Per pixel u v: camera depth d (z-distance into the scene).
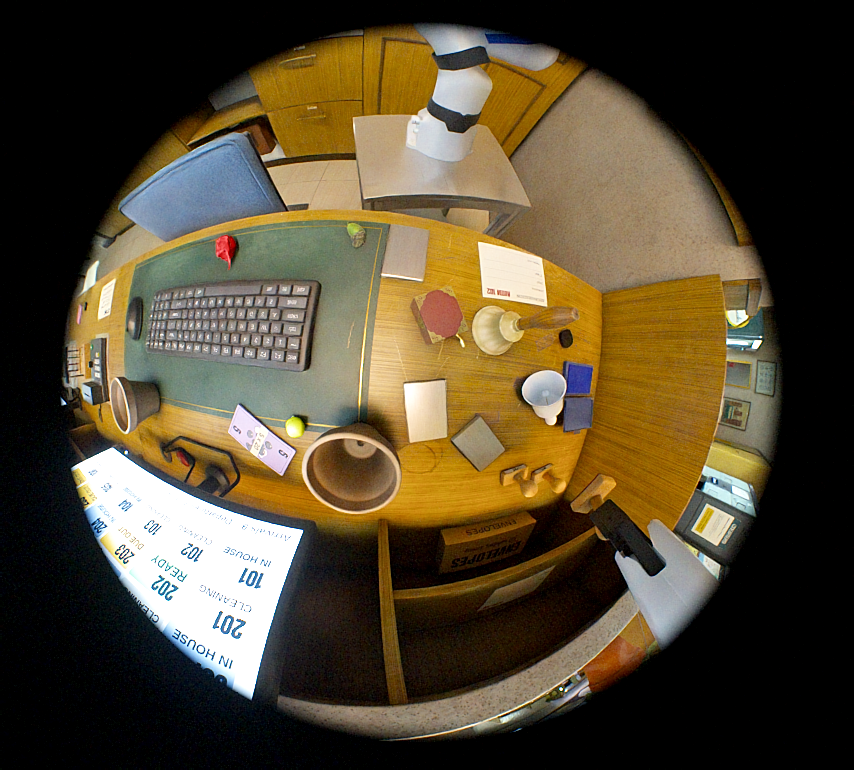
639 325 0.255
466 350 0.297
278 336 0.224
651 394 0.230
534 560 0.217
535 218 0.589
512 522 0.351
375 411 0.283
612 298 0.316
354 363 0.268
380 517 0.312
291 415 0.259
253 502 0.260
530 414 0.339
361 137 0.243
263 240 0.206
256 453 0.247
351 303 0.255
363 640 0.156
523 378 0.324
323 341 0.255
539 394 0.326
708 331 0.104
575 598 0.206
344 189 0.804
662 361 0.207
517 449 0.345
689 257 0.114
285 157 0.572
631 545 0.060
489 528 0.339
